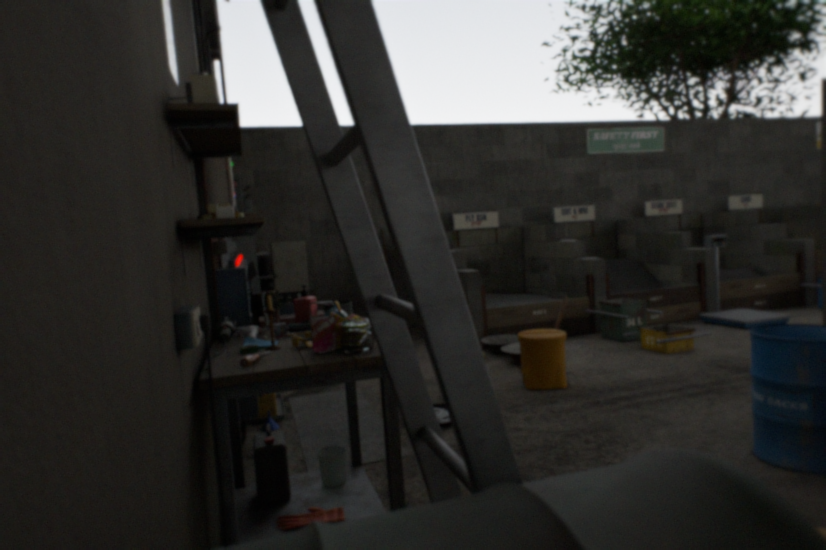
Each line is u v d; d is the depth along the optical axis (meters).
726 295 6.499
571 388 4.099
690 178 8.308
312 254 6.819
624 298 5.844
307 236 6.790
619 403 3.695
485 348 5.662
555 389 4.102
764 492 0.463
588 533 0.426
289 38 0.992
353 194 1.039
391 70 0.662
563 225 6.672
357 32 0.648
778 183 8.769
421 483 2.724
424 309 0.690
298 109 1.005
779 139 8.723
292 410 4.036
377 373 1.747
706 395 3.740
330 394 4.378
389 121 0.665
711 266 6.384
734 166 8.517
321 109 1.014
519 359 4.848
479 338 5.633
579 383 4.211
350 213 1.040
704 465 0.505
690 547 0.417
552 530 0.426
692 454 0.531
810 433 2.550
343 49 0.645
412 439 1.100
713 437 3.040
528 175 7.570
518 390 4.141
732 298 6.525
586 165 7.810
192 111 1.562
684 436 3.079
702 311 6.400
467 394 0.713
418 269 0.685
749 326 5.690
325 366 1.680
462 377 0.710
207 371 1.673
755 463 2.700
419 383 1.097
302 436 3.483
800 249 6.804
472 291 5.582
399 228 0.676
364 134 0.657
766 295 6.662
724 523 0.439
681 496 0.467
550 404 3.771
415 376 1.094
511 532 0.428
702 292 6.384
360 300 7.019
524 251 7.399
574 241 6.271
